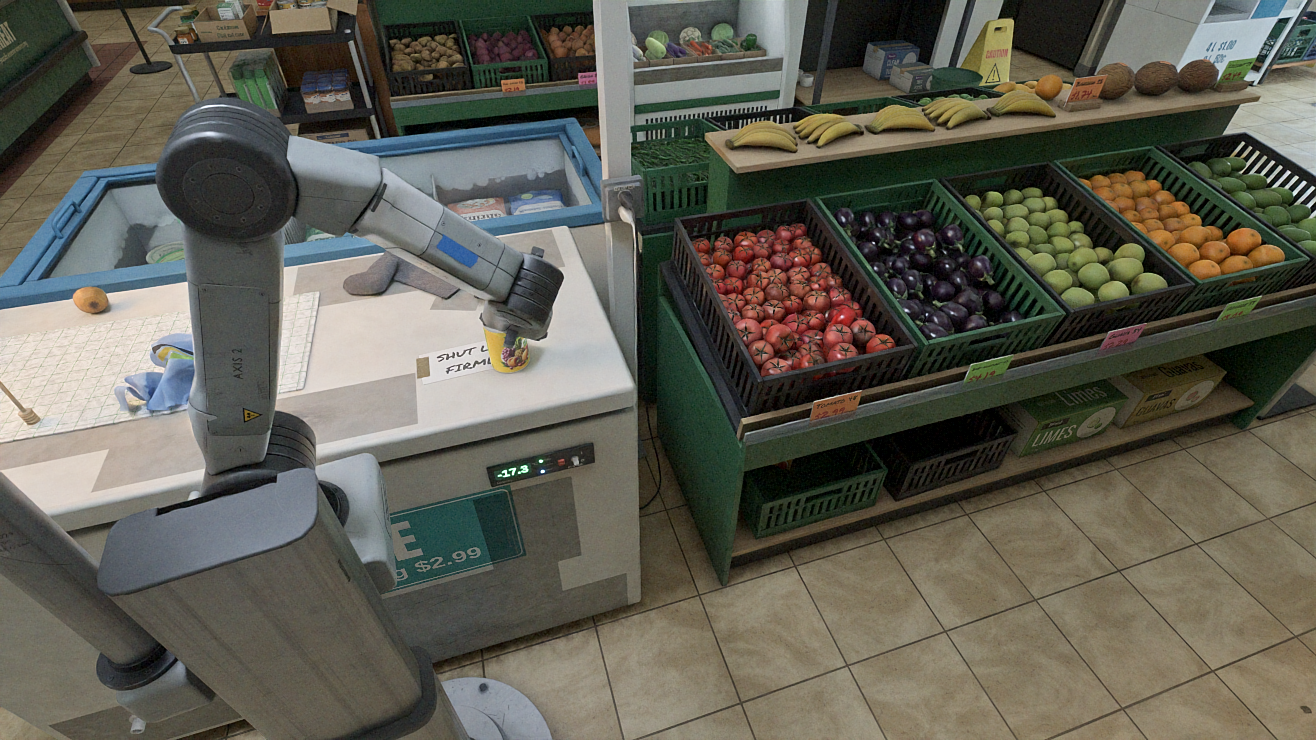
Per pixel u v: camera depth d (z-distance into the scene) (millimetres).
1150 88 2052
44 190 3635
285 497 639
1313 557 1950
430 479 1209
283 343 1293
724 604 1818
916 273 1676
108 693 1316
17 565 568
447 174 2196
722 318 1465
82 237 1736
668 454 2189
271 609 649
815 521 1878
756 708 1612
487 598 1522
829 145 1766
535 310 729
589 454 1294
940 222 1857
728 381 1511
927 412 1555
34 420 1118
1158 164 2029
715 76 3801
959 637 1753
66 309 1376
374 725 869
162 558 587
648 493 2104
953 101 1900
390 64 3342
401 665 836
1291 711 1619
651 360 2272
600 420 1252
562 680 1659
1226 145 2155
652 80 3701
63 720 1327
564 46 3663
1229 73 2106
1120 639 1754
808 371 1360
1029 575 1895
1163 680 1673
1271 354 2202
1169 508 2079
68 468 1056
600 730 1571
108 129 4289
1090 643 1745
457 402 1179
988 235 1695
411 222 629
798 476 1997
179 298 1410
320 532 632
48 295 1465
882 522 2017
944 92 2663
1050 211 1899
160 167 510
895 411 1509
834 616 1795
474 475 1239
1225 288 1702
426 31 3661
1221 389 2327
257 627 657
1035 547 1966
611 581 1647
